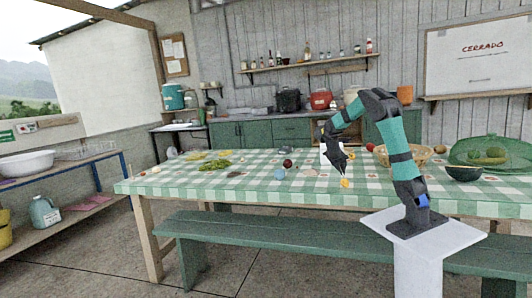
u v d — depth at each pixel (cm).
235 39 358.3
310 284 152.7
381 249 114.3
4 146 221.4
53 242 235.7
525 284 98.3
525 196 91.2
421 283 73.0
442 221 74.8
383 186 109.9
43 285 180.4
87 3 296.5
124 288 166.8
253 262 177.5
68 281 180.7
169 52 395.4
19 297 172.7
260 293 150.0
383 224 77.6
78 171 278.8
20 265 207.6
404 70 300.8
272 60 330.0
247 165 161.5
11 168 194.5
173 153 395.1
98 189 294.0
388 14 293.6
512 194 93.2
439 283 73.4
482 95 261.3
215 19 362.3
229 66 371.5
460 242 66.6
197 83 395.3
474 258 104.4
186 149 432.0
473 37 274.2
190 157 189.7
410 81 302.1
